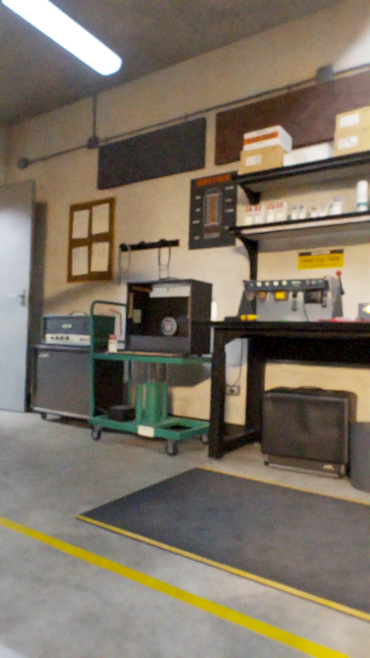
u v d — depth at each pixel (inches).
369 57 111.18
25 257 156.90
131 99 153.61
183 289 139.57
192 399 136.58
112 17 123.57
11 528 63.19
